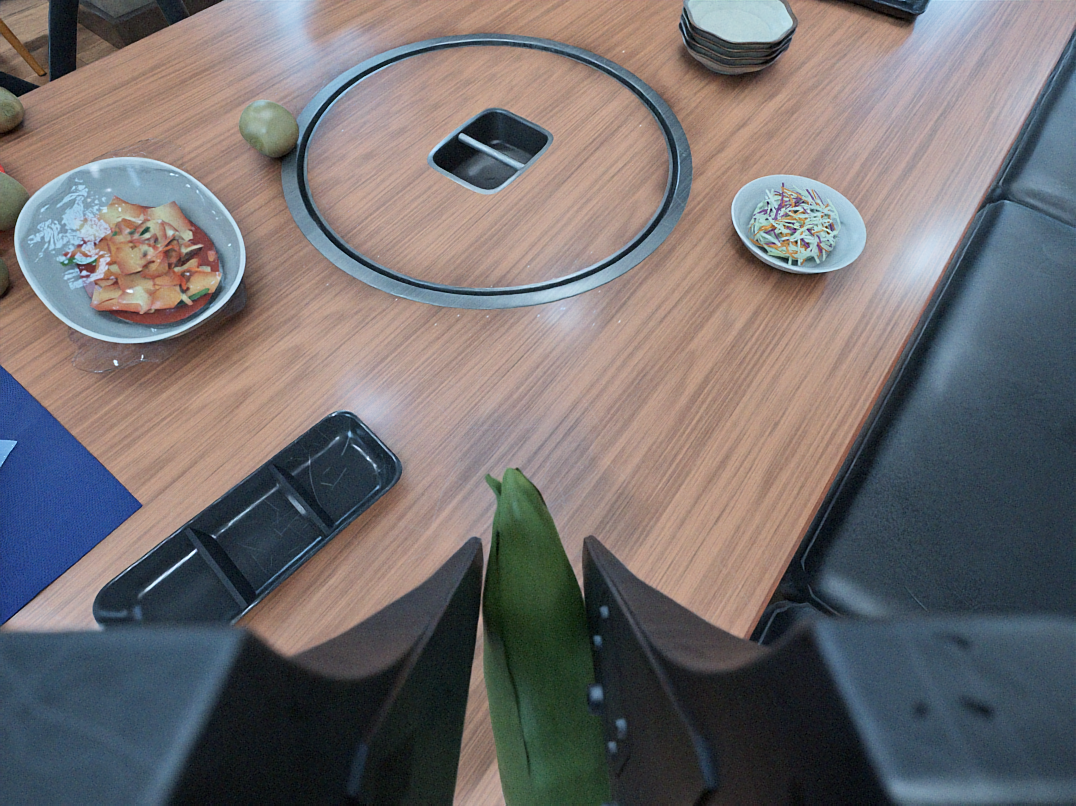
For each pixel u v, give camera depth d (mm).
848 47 655
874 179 543
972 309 827
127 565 344
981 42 671
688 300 461
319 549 332
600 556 122
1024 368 774
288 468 367
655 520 370
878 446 718
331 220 491
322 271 462
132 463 375
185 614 326
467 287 460
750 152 556
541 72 610
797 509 377
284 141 506
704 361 433
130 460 376
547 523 133
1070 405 747
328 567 347
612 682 104
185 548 340
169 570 336
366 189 512
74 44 680
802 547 679
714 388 421
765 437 403
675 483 383
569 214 506
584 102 587
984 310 825
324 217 492
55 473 369
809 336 448
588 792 137
